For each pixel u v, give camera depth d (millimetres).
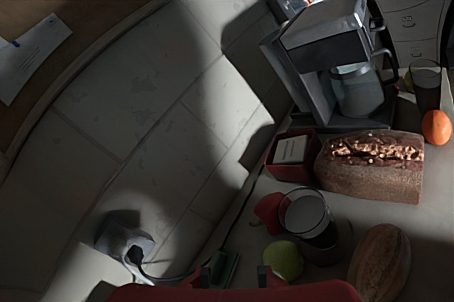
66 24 271
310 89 416
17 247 249
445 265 165
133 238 372
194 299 127
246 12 552
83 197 350
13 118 236
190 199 498
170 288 140
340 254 300
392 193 270
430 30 920
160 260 459
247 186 578
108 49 350
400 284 164
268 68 626
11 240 242
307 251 344
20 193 263
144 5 357
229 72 535
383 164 263
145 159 423
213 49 498
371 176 275
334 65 320
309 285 134
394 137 271
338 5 271
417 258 198
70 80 308
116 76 368
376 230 237
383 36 1711
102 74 351
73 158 334
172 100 447
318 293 122
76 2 267
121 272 400
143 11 358
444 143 254
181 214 486
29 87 251
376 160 274
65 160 325
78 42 298
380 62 1596
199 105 490
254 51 584
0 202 232
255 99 602
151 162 431
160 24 407
